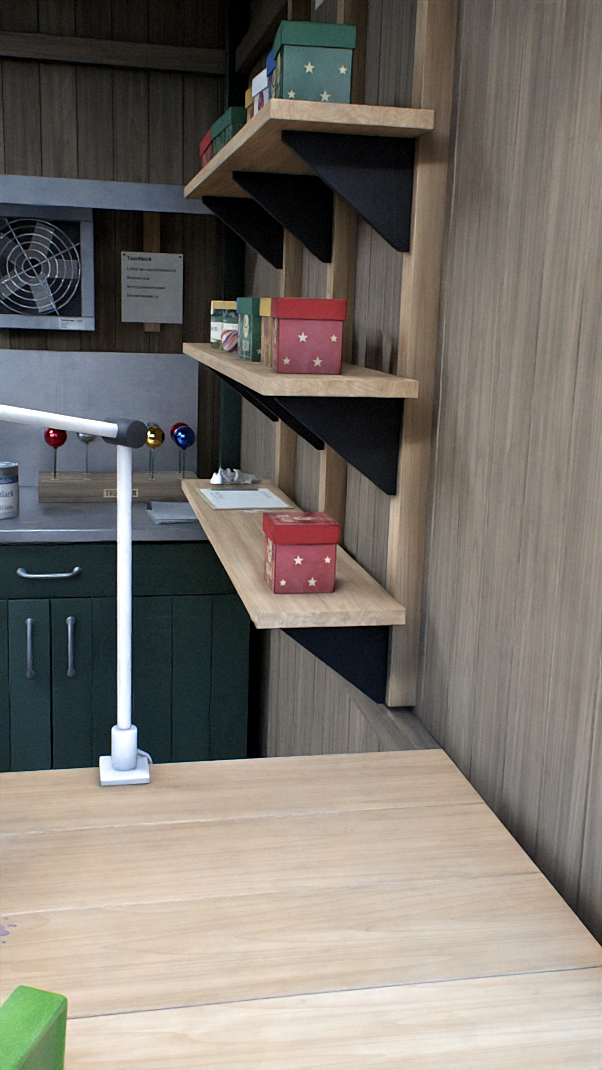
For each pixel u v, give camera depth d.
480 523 1.260
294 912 0.883
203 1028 0.742
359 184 1.359
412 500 1.447
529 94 1.116
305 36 1.294
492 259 1.218
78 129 2.920
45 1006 0.589
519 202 1.141
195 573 2.583
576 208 1.013
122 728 1.113
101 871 0.937
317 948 0.836
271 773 1.141
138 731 2.638
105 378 3.024
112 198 2.617
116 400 3.043
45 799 1.066
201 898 0.902
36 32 2.852
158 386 3.058
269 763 1.165
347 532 1.889
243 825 1.027
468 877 0.949
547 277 1.076
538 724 1.107
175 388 3.069
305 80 1.307
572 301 1.022
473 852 0.991
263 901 0.898
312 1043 0.731
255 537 1.819
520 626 1.149
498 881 0.942
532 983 0.804
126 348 3.065
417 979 0.802
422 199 1.365
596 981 0.809
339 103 1.266
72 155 2.931
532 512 1.115
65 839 0.990
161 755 2.663
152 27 2.905
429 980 0.803
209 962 0.814
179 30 2.919
